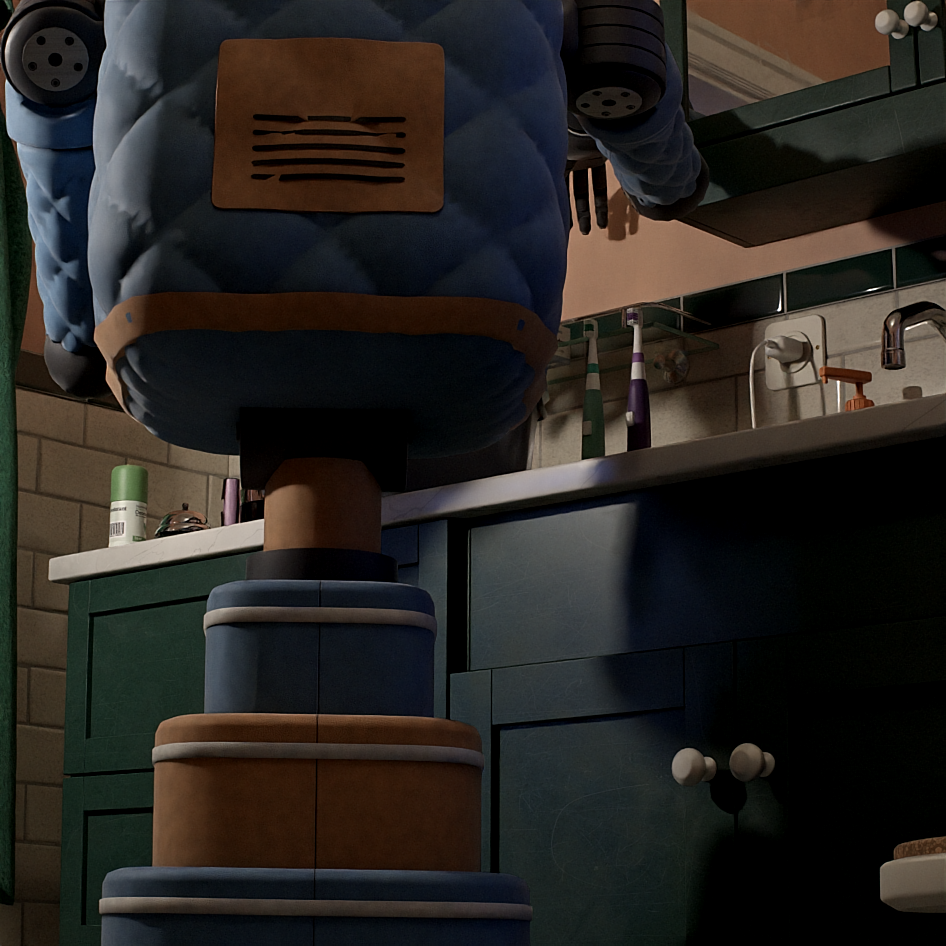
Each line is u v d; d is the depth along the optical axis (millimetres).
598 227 2951
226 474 3332
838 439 2010
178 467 3267
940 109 2429
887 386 2605
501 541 2297
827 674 1990
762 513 2089
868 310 2640
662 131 2202
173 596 2588
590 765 2160
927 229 2613
